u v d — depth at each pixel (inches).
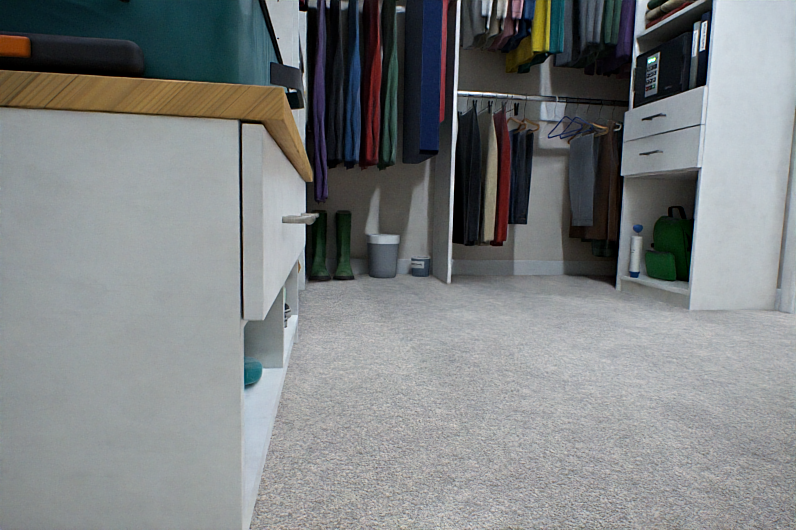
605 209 111.61
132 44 16.83
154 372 17.75
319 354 52.91
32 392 17.22
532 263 127.06
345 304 81.18
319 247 111.71
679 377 48.34
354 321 68.98
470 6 106.69
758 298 85.53
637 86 98.43
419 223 122.03
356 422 36.22
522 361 52.27
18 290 16.81
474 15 102.12
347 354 53.17
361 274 119.50
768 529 24.91
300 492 27.11
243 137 17.40
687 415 39.07
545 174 125.44
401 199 120.74
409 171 120.29
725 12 78.98
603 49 104.74
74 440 17.60
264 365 37.63
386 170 119.45
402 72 117.51
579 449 32.92
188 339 17.80
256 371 33.67
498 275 124.36
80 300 17.13
